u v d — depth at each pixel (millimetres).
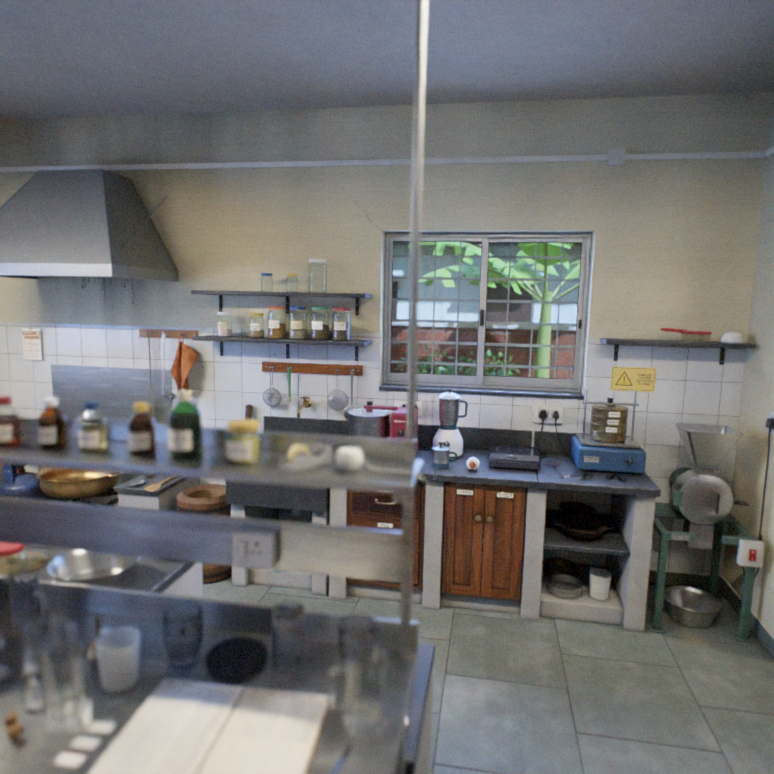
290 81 3256
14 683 1365
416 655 1509
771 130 3264
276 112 3746
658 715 2543
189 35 2714
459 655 2948
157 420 4180
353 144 3691
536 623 3259
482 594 3316
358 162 3688
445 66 3006
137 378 4162
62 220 3517
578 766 2252
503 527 3251
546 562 3727
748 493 3346
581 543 3258
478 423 3791
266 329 3954
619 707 2589
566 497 3758
